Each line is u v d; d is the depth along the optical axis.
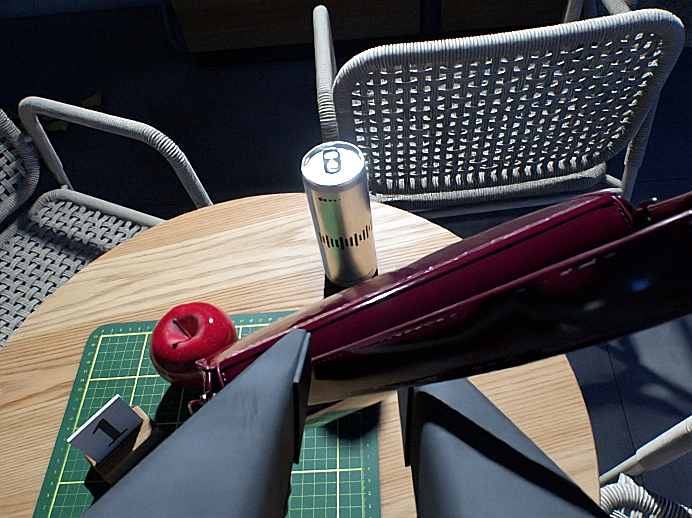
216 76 2.199
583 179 1.046
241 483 0.079
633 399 1.240
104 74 2.301
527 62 0.774
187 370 0.480
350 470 0.478
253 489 0.079
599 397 1.251
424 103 0.840
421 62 0.755
